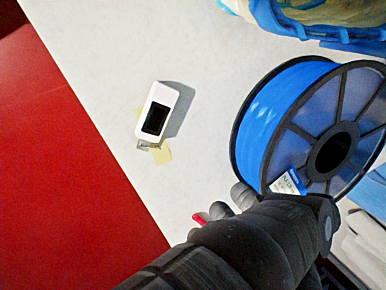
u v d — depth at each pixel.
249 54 0.219
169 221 0.280
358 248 1.058
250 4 0.099
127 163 0.220
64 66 0.163
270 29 0.106
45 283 1.348
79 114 0.996
